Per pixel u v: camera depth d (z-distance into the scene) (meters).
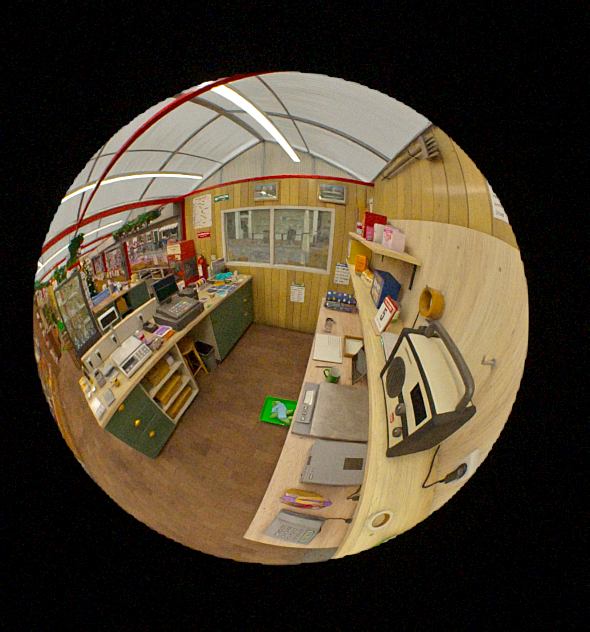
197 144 1.016
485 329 0.151
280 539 0.177
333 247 2.101
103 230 2.195
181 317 1.389
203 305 1.665
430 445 0.167
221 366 2.241
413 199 0.495
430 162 0.213
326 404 0.817
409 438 0.175
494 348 0.109
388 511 0.083
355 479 0.377
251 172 1.867
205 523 0.433
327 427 0.700
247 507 0.728
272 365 2.305
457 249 0.252
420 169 0.316
